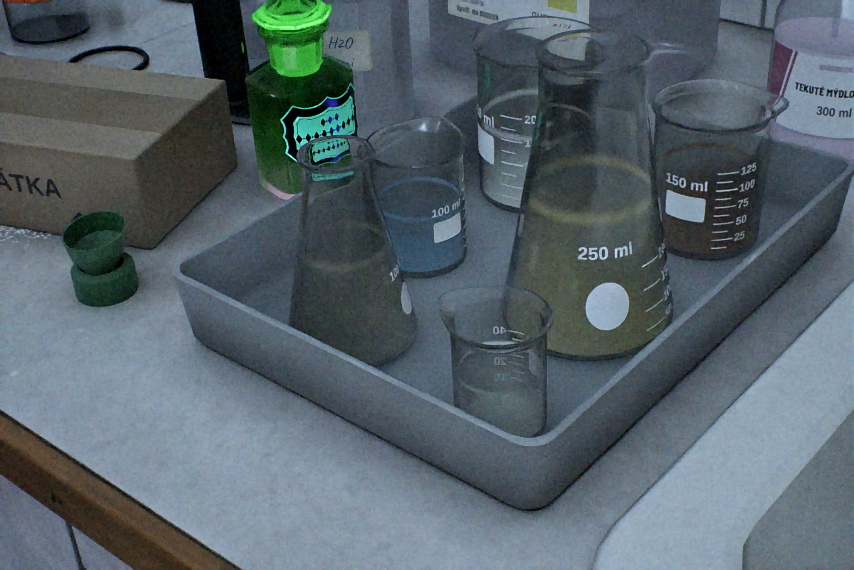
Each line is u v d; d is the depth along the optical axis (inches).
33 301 26.82
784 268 25.33
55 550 26.44
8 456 23.21
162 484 21.68
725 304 23.37
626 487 21.04
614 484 21.12
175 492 21.49
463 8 34.51
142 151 27.37
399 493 21.19
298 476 21.68
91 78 30.81
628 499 20.80
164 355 24.91
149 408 23.50
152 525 20.86
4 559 29.00
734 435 21.31
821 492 22.09
